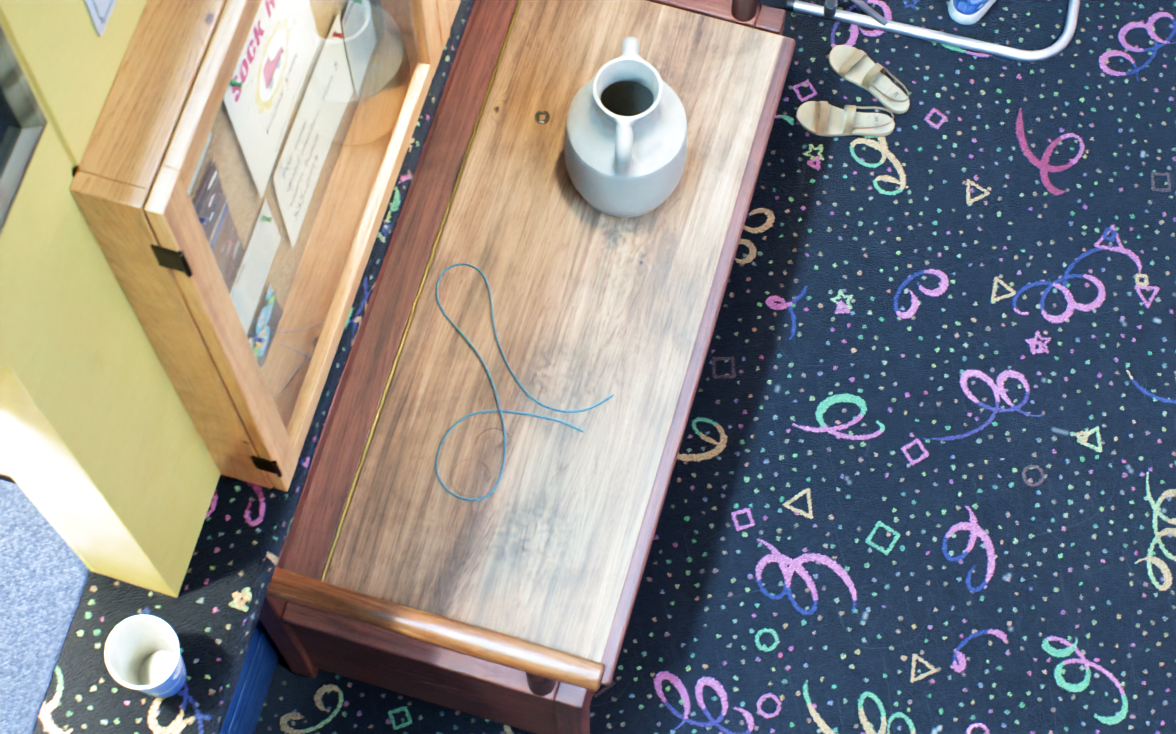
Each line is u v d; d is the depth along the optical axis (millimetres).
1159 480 3861
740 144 3596
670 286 3508
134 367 2308
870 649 3759
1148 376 3931
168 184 1968
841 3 4204
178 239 2025
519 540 3363
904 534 3831
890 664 3749
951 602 3787
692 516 3846
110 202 1965
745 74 3641
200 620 2724
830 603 3789
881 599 3790
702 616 3782
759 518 3844
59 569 2748
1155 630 3764
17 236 1870
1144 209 4048
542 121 3612
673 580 3806
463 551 3357
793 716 3719
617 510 3379
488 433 3424
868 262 4013
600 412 3435
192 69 2007
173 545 2653
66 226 1986
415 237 3539
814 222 4042
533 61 3652
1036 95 4132
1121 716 3711
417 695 3655
